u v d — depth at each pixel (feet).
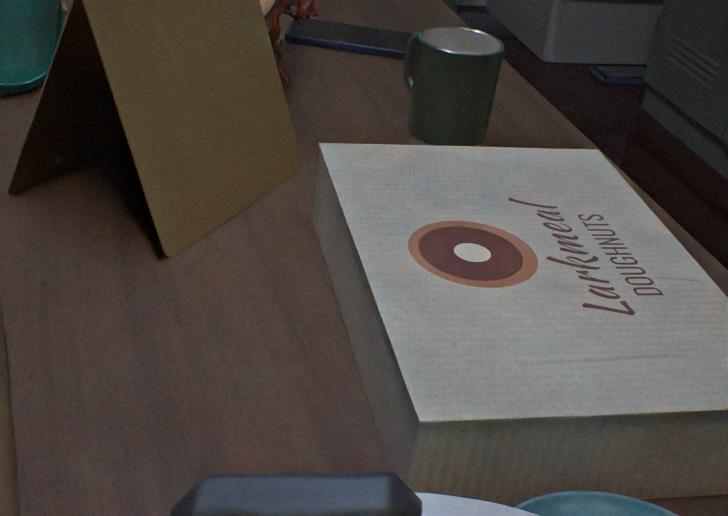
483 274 2.199
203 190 2.646
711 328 2.124
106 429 1.981
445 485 1.862
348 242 2.333
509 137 3.431
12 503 1.533
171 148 2.546
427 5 4.601
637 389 1.911
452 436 1.804
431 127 3.261
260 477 0.164
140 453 1.936
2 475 1.550
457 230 2.354
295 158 3.004
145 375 2.136
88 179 2.835
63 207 2.688
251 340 2.284
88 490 1.839
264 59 2.889
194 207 2.613
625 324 2.098
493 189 2.562
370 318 2.123
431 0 4.674
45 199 2.713
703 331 2.110
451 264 2.220
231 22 2.767
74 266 2.455
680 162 9.630
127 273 2.456
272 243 2.656
